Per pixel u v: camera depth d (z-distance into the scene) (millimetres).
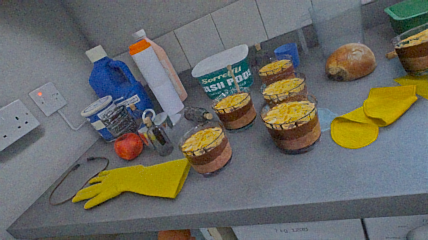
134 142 632
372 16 707
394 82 458
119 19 911
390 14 586
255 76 785
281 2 748
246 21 801
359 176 321
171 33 882
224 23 820
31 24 800
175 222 415
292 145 393
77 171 737
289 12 757
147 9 866
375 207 297
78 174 715
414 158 310
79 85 907
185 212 399
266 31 803
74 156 822
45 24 845
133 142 631
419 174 290
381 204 293
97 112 779
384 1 682
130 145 624
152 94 1035
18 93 715
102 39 972
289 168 385
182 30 867
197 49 890
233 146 502
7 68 705
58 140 787
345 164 347
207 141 441
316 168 363
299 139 384
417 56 410
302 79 497
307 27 762
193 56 908
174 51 916
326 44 761
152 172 518
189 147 454
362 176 319
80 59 939
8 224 620
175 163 516
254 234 441
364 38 680
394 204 288
